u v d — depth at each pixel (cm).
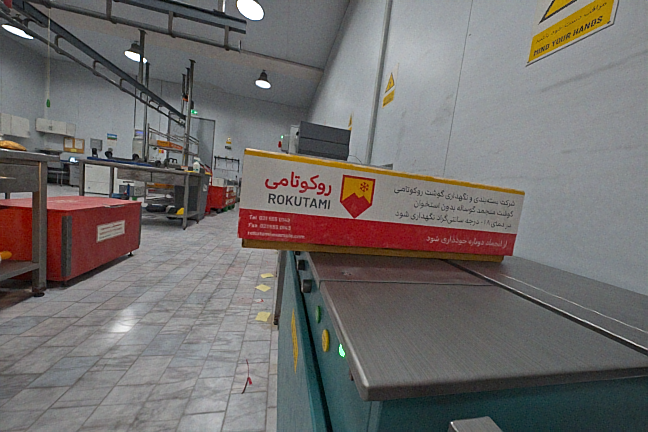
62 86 705.3
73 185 711.6
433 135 121.8
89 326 113.3
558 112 66.6
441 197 42.7
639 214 49.8
